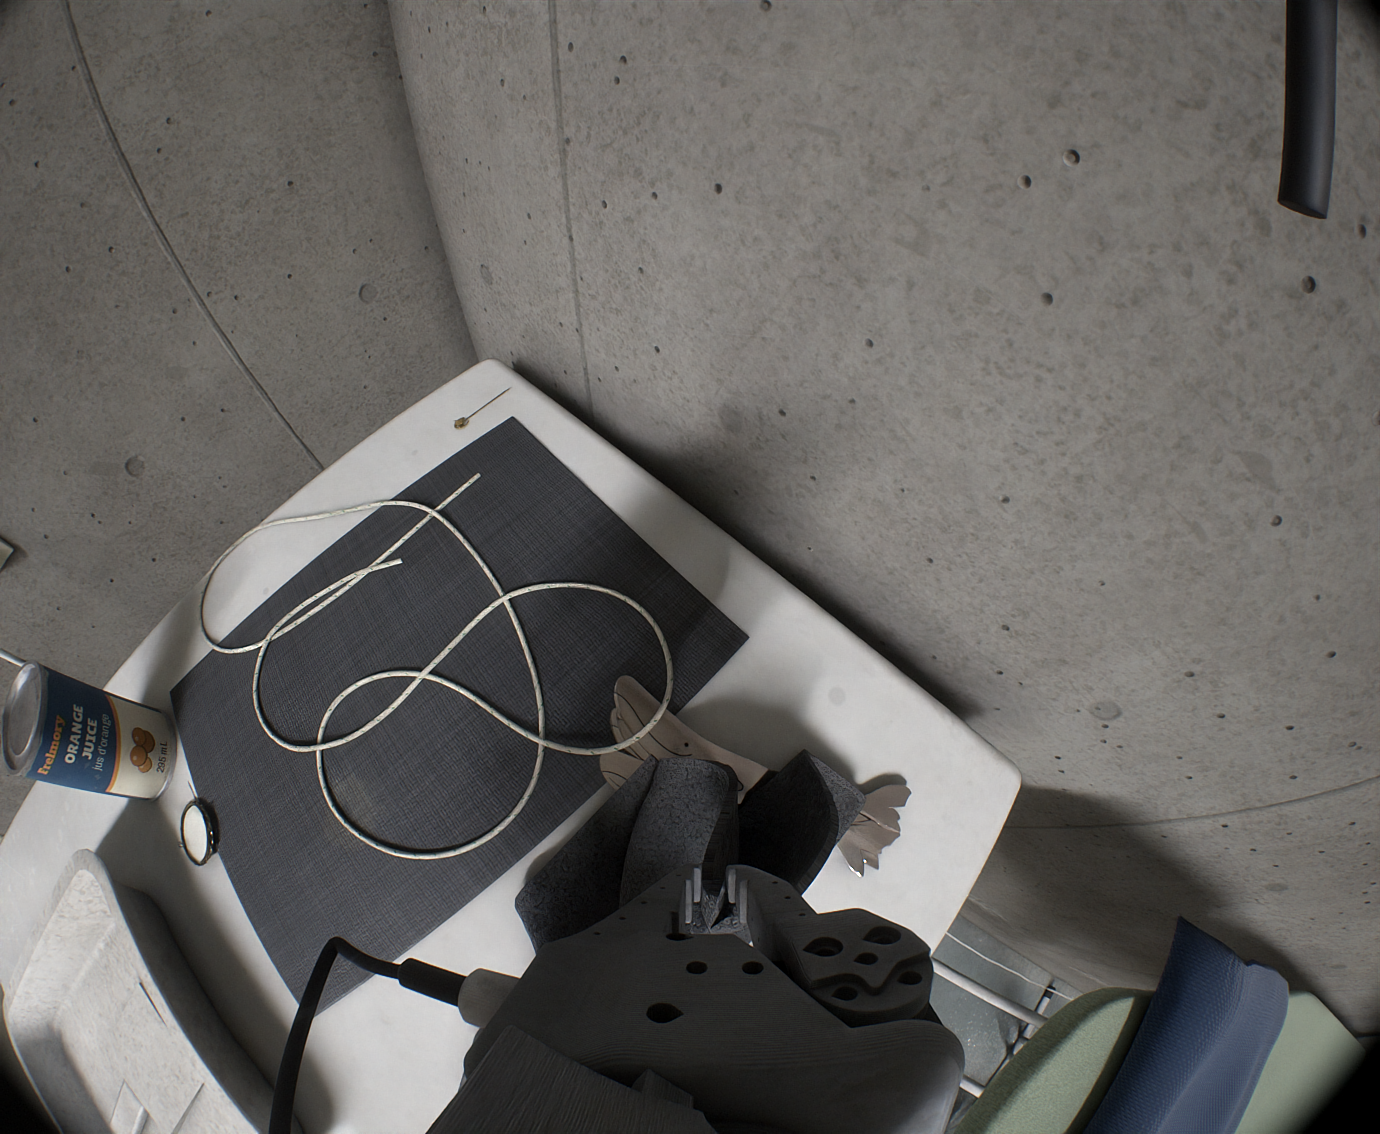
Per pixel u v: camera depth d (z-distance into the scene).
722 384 0.263
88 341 0.153
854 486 0.239
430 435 0.314
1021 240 0.106
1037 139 0.080
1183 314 0.077
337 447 0.440
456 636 0.233
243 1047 0.077
